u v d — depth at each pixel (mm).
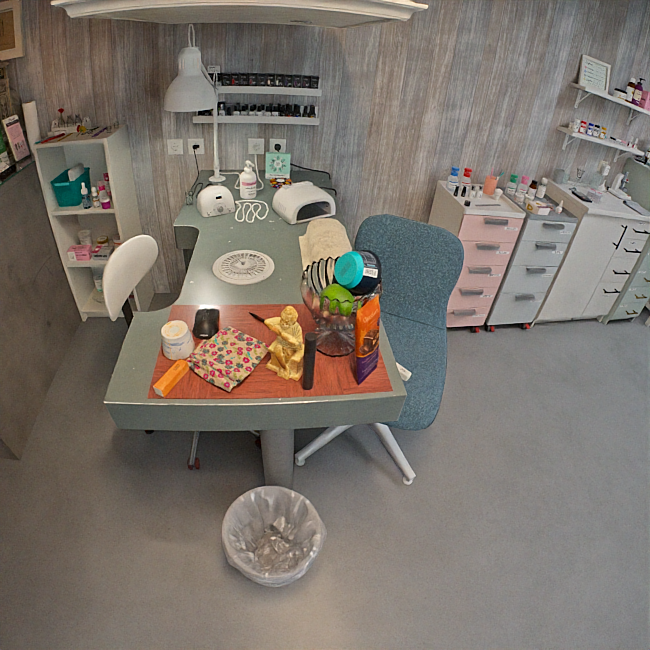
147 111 1629
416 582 1086
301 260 1230
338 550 1173
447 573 1114
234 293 1051
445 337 1391
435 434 1638
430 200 2186
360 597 1034
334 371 855
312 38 1574
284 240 1326
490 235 1844
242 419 784
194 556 1078
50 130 1553
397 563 1145
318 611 981
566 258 2026
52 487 1146
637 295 2318
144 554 1041
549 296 2187
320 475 1424
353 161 1976
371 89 1762
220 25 1465
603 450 1571
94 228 1902
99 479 1234
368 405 819
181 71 1037
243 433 1543
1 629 643
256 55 1579
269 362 839
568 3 1558
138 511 1170
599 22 1625
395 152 1980
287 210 1415
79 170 1617
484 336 2243
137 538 1083
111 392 718
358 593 1045
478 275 1986
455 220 1841
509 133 1997
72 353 1738
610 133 2066
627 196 2133
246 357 837
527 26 1633
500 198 2005
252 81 1571
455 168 1906
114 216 1888
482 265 1954
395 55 1674
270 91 1597
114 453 1345
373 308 773
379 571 1117
